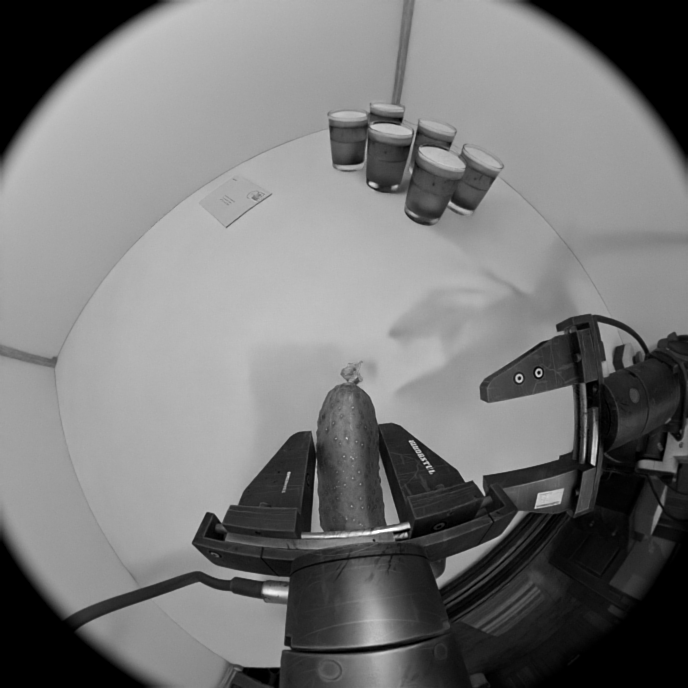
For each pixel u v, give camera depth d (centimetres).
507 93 16.4
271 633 15.5
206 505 22.8
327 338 28.1
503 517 5.8
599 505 44.3
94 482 21.5
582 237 27.5
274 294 29.6
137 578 15.7
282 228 32.4
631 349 21.3
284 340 28.1
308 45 15.2
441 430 25.3
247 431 25.5
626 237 15.7
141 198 27.4
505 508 6.2
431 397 26.2
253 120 29.5
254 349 27.9
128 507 21.2
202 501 22.9
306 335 28.2
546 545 16.4
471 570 18.7
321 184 35.0
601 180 14.1
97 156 11.5
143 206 29.4
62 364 27.8
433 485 8.8
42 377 21.5
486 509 7.6
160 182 28.2
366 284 29.7
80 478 21.0
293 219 32.8
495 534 6.3
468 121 30.9
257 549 5.9
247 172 37.3
